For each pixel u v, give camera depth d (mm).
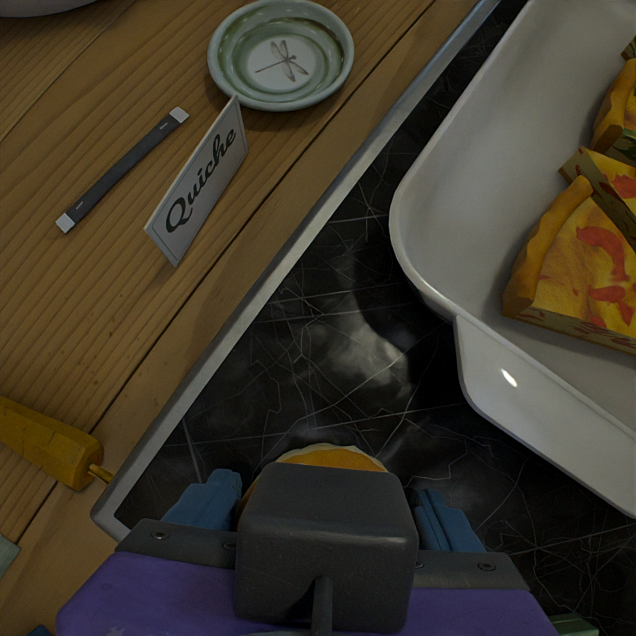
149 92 335
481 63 271
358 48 344
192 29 346
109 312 306
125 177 323
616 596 217
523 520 225
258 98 321
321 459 189
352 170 260
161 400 296
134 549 109
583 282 212
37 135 329
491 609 94
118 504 227
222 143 272
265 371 236
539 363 188
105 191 316
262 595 85
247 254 314
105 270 310
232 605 91
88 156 325
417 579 108
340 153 328
